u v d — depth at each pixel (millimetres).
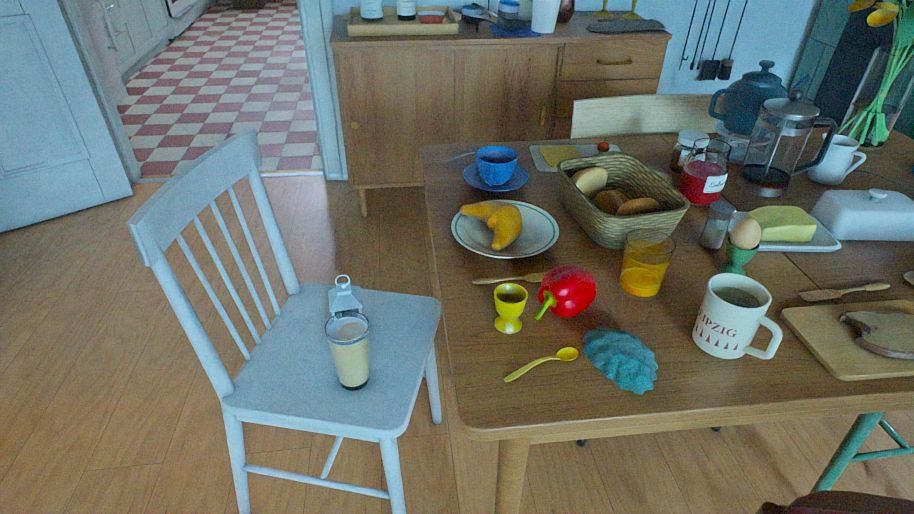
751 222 882
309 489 1416
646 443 1541
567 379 744
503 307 785
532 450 1516
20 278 2105
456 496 1404
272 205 2571
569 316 824
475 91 2213
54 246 2278
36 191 2357
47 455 1492
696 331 793
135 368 1744
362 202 2452
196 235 2358
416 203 2605
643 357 749
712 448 1532
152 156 2971
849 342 797
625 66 2192
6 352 1796
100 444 1520
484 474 1455
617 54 2160
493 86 2211
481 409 701
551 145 1353
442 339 1863
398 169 2355
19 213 2352
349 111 2182
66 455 1492
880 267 963
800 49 2712
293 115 3482
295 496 1400
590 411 701
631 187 1137
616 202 1043
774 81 1203
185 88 3843
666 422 713
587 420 691
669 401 716
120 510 1369
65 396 1653
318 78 2489
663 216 956
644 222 954
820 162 1132
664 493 1420
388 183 2387
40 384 1689
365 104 2174
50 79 2223
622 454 1511
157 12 4431
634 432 819
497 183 1170
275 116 3459
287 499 1393
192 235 2358
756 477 1463
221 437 1540
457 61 2135
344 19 2122
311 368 1146
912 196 1169
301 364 1155
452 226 1017
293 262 2209
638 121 1454
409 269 2181
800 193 1176
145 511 1367
